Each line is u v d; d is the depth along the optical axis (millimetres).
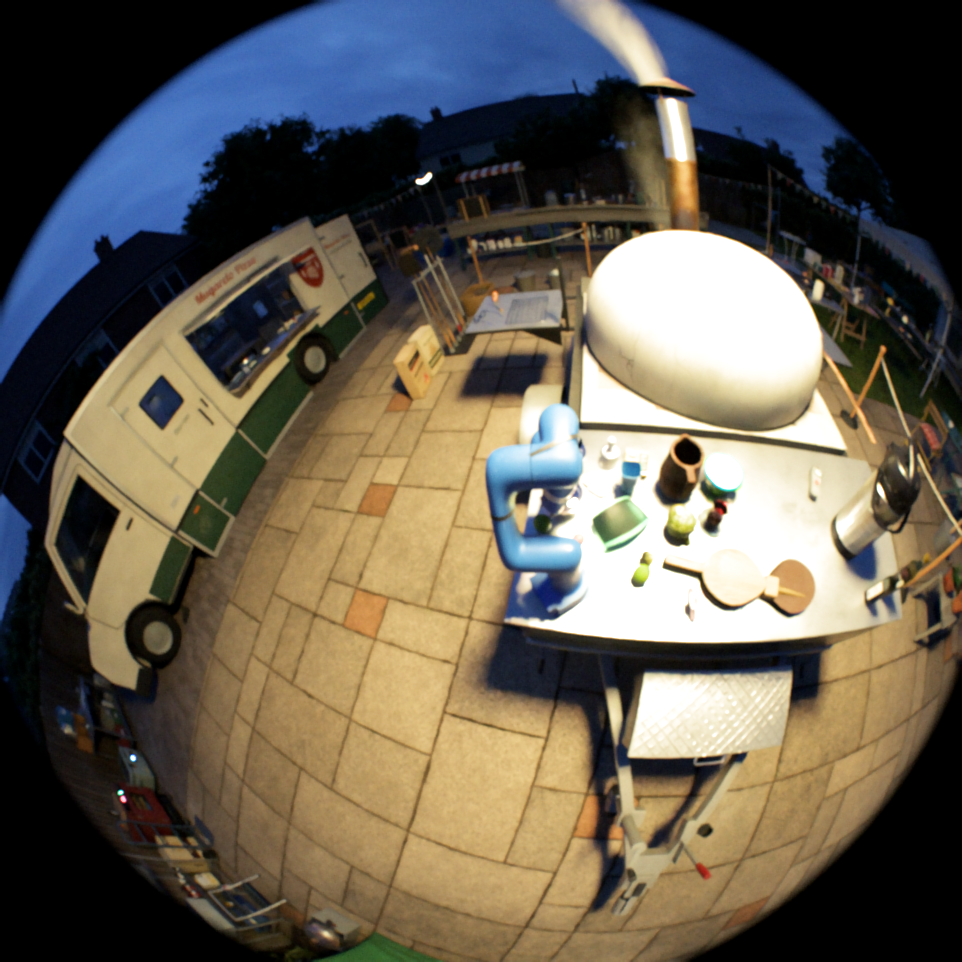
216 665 1998
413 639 1834
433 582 2027
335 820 1143
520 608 831
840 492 648
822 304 1435
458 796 1209
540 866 828
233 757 1446
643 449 1004
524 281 3932
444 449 2677
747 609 626
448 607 1905
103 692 1666
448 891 763
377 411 3287
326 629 2004
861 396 1349
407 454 2767
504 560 630
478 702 1529
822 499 673
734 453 888
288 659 1922
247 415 3079
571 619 777
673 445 779
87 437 1212
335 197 14215
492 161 10509
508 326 1839
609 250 4790
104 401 1345
